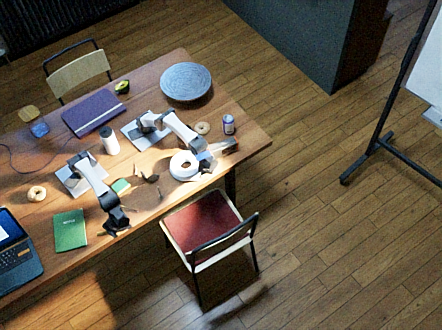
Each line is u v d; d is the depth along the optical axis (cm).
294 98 361.1
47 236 221.2
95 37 409.2
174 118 211.8
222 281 281.4
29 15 369.7
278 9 358.3
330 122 346.5
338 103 356.5
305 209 306.7
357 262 285.0
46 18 371.7
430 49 223.3
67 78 289.0
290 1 339.7
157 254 292.8
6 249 216.3
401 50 386.1
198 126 252.2
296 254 289.4
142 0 432.2
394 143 333.7
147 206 228.3
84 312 274.0
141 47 399.9
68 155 247.4
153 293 278.9
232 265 286.9
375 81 367.8
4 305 203.4
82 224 222.8
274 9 363.0
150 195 231.8
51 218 226.6
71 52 399.7
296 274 282.2
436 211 302.3
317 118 349.1
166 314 271.6
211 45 398.0
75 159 201.0
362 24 311.0
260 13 383.6
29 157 247.7
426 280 277.1
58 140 253.3
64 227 222.3
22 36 370.5
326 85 357.2
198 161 214.2
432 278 277.7
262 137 249.3
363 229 297.1
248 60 386.2
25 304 278.0
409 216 301.0
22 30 378.8
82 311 274.4
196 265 240.0
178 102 265.3
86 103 264.2
